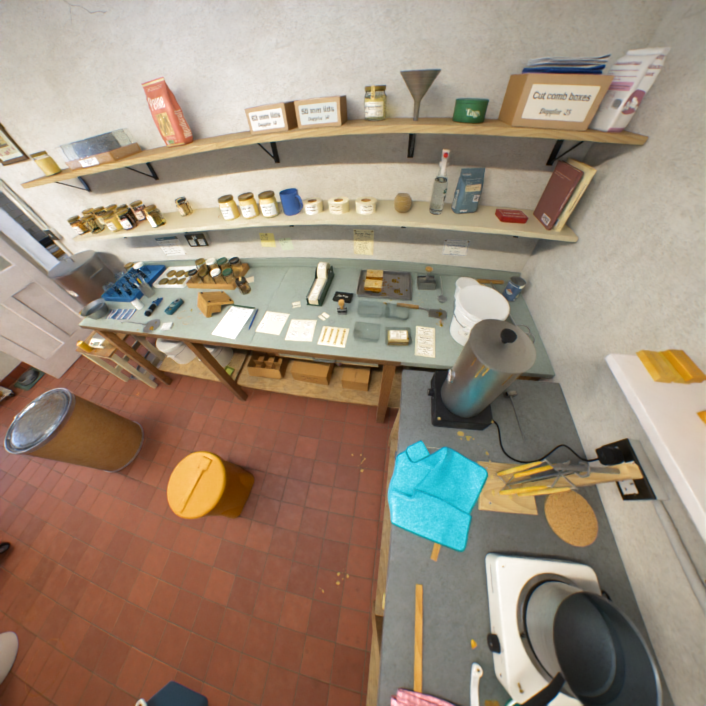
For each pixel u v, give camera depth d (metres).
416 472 0.690
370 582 1.107
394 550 0.569
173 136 0.805
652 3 0.443
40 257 1.906
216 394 1.919
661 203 0.485
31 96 0.818
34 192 1.220
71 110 0.852
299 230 1.228
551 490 0.453
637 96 0.476
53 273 1.329
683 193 0.438
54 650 0.941
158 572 1.161
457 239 1.106
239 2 0.576
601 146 0.654
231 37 0.642
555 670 0.322
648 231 0.518
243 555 1.215
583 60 0.455
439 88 0.676
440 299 1.147
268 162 0.964
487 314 0.819
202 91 0.770
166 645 0.964
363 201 0.935
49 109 0.854
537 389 0.816
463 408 0.672
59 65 0.729
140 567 1.177
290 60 0.676
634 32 0.484
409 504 0.636
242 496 1.336
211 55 0.683
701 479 0.289
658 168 0.489
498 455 0.693
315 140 0.870
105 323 1.263
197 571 1.166
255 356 1.814
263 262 1.420
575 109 0.519
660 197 0.487
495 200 0.923
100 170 0.848
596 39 0.511
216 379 1.778
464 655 0.425
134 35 0.652
